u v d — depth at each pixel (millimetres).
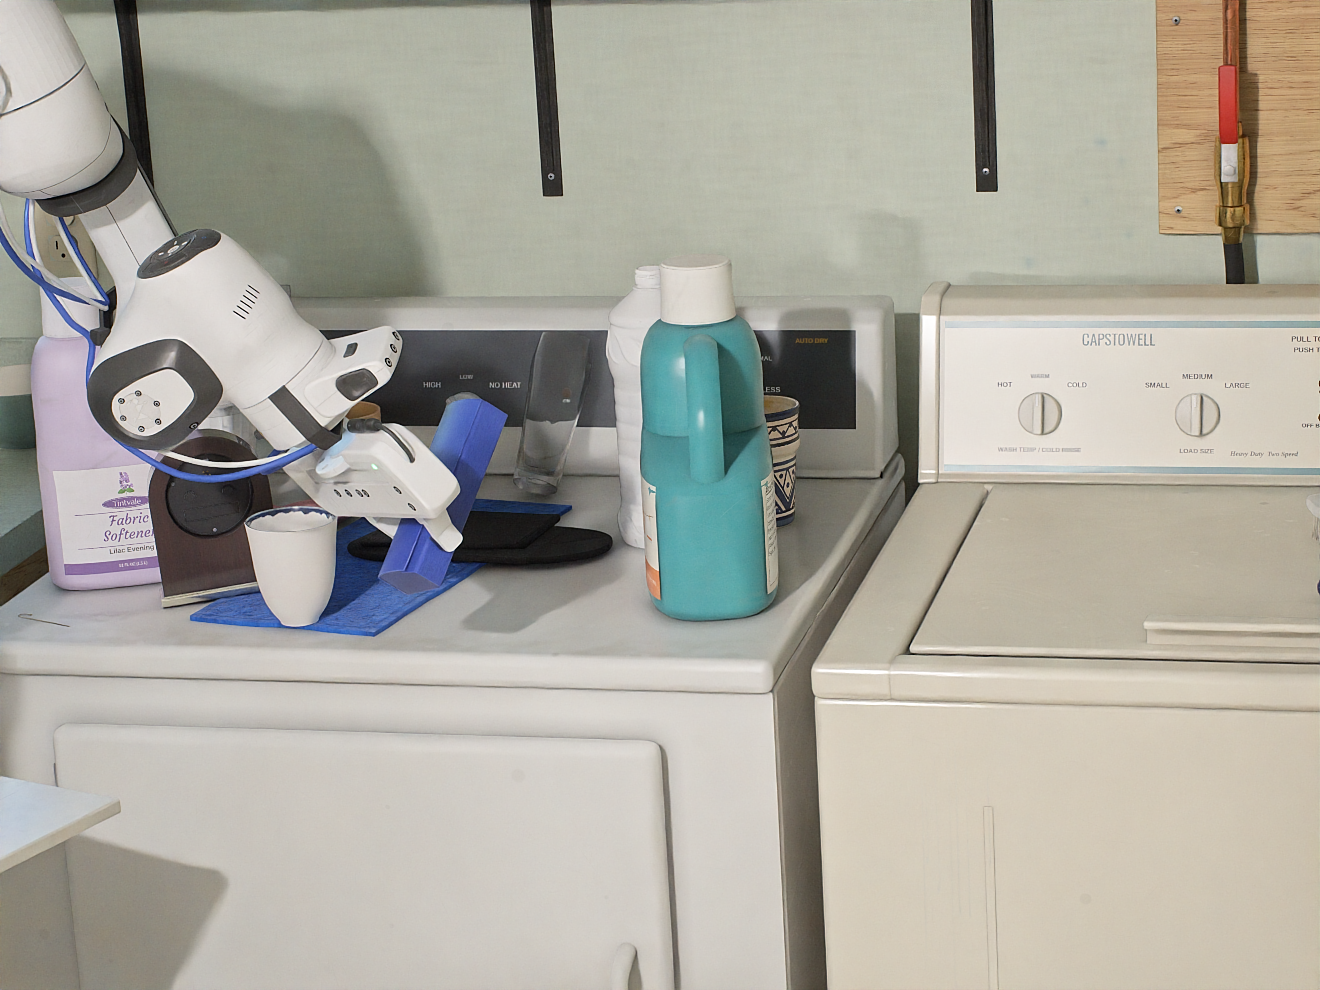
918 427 3490
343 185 3567
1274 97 3291
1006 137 3384
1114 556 2956
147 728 2882
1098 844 2714
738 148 3453
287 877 2877
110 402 2591
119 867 2914
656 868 2794
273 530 2910
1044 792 2713
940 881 2756
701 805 2799
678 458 2855
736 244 3482
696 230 3488
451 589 2984
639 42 3447
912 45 3381
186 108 3586
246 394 2594
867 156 3423
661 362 2889
